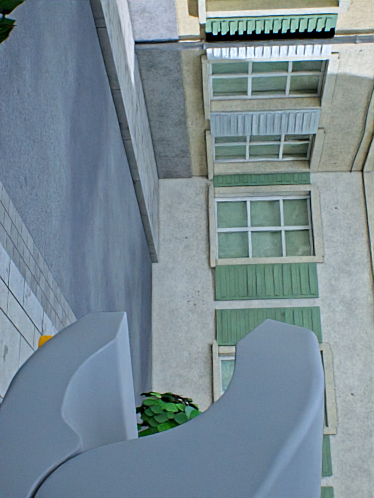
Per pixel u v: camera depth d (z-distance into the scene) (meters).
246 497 0.190
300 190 13.245
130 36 9.715
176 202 13.266
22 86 4.678
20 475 0.199
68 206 5.978
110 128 8.435
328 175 13.362
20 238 4.526
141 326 10.970
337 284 12.675
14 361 4.314
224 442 0.207
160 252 12.956
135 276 10.409
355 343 12.326
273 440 0.207
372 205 13.089
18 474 0.199
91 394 0.248
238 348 0.249
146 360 11.520
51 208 5.376
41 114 5.159
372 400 12.006
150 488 0.194
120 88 8.528
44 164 5.202
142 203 10.979
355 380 12.121
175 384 12.179
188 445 0.206
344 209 13.133
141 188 10.584
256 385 0.228
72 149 6.212
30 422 0.216
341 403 12.004
